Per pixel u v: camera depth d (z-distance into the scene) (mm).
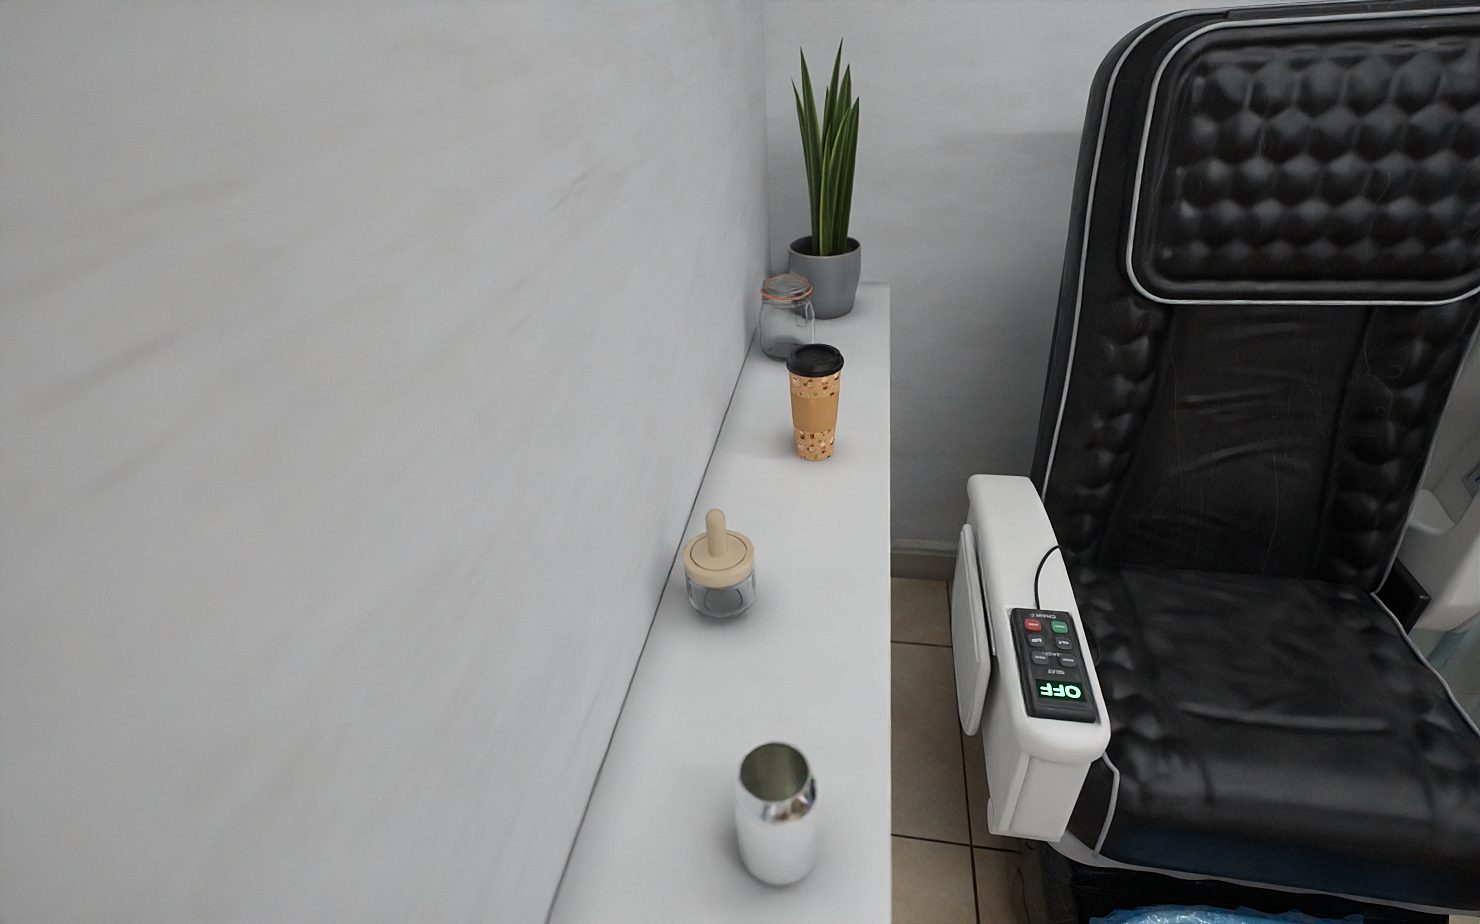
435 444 409
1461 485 1216
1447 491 1244
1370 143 925
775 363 1379
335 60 321
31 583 213
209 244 264
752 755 595
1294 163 952
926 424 1874
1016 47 1387
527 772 546
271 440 296
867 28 1413
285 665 309
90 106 222
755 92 1385
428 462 404
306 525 317
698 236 994
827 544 945
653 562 853
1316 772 956
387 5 353
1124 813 982
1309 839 937
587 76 595
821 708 739
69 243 218
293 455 308
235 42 271
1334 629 1145
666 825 649
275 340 296
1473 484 1182
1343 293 1015
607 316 666
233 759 285
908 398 1842
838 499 1021
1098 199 1083
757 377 1338
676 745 715
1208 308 1104
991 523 1145
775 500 1029
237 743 287
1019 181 1516
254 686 294
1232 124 949
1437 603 1168
